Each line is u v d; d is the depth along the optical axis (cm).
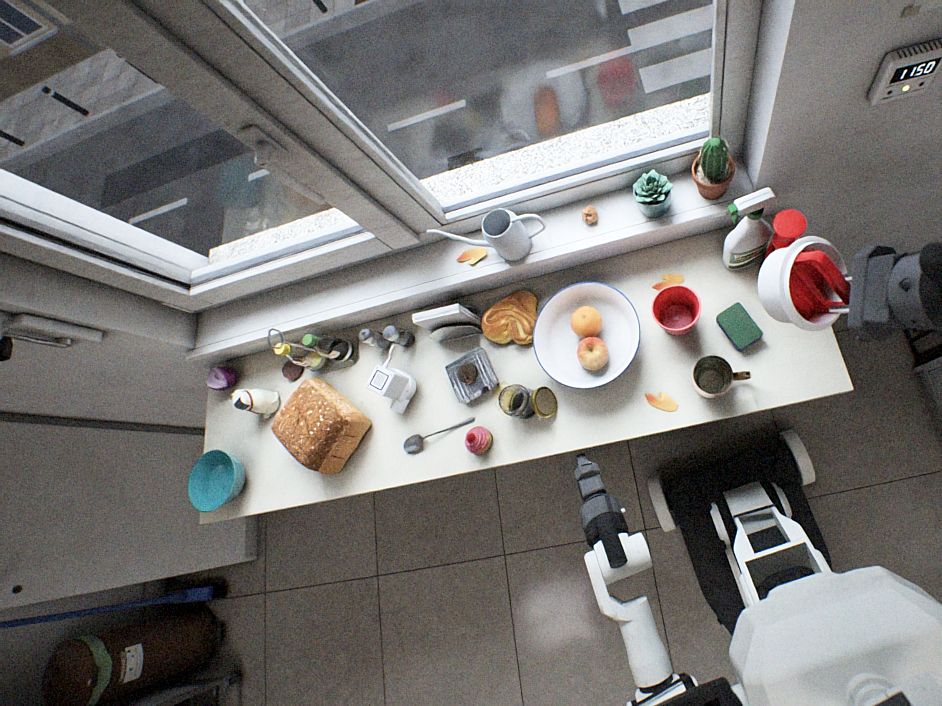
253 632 199.8
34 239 81.4
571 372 107.7
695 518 162.5
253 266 107.9
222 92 62.2
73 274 95.5
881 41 65.8
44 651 166.9
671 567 174.8
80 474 150.5
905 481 167.0
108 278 96.4
